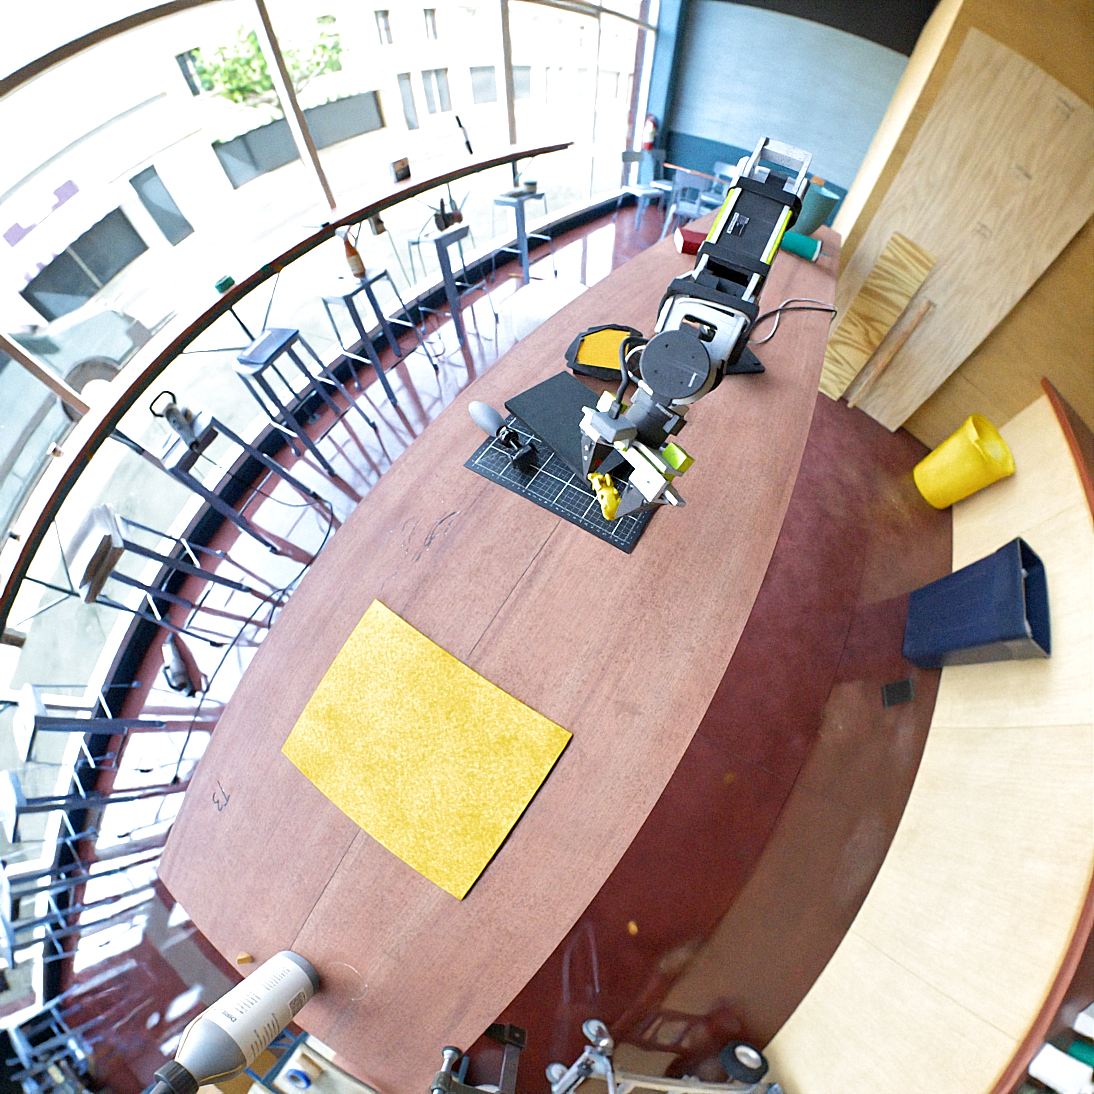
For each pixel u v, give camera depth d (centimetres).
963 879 71.4
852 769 132.8
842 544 171.0
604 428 33.5
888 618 157.7
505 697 43.0
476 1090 19.6
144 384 77.0
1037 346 91.1
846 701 143.8
